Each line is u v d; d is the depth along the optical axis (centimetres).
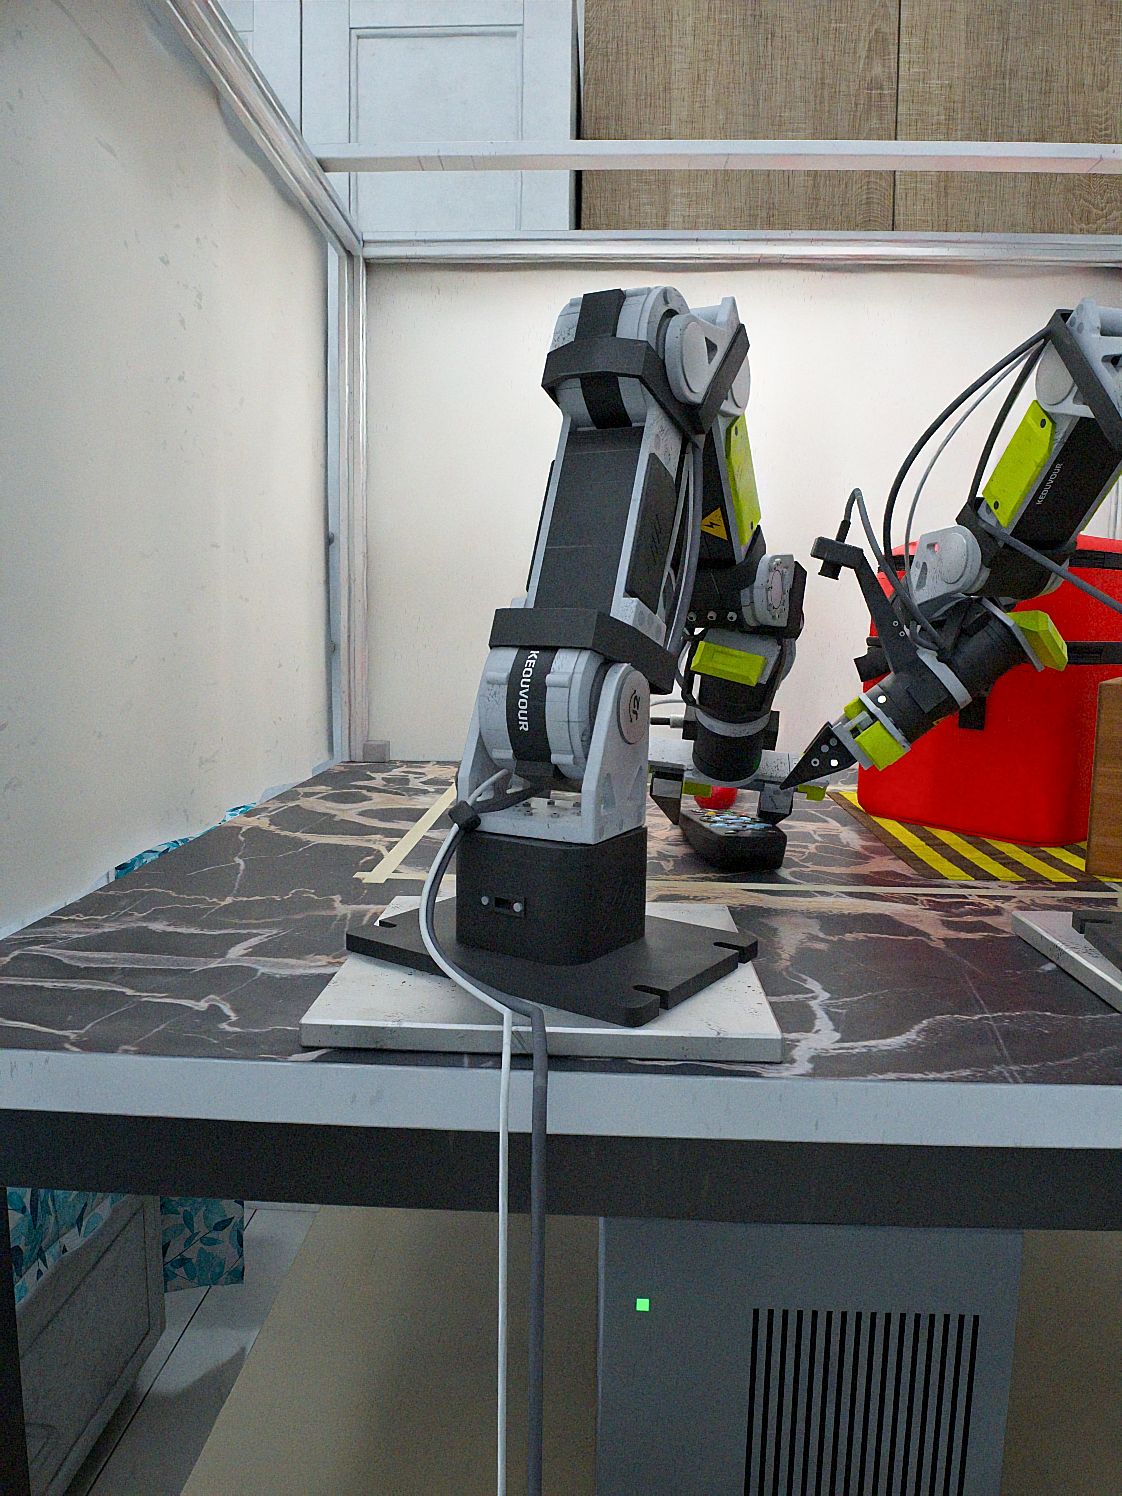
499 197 145.6
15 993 50.2
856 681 136.4
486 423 134.6
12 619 61.2
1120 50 157.8
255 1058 43.3
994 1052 44.9
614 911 51.3
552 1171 44.2
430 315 132.9
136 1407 121.4
